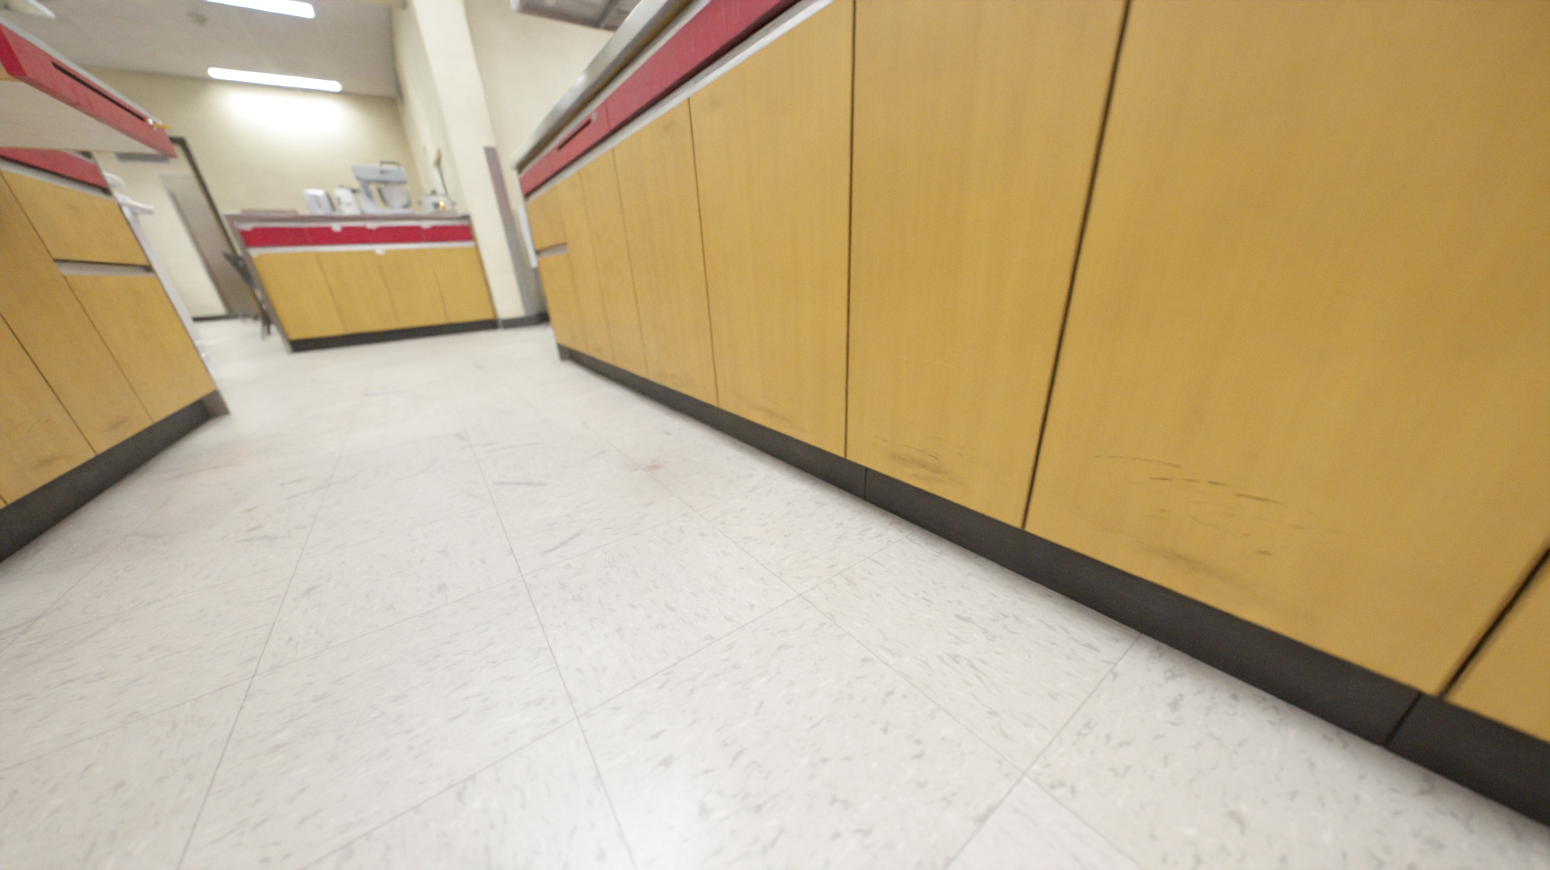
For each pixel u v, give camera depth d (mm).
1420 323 304
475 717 492
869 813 386
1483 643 321
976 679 499
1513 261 273
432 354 2927
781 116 707
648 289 1275
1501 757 357
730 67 768
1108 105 404
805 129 676
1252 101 335
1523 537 295
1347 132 306
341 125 6010
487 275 3836
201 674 570
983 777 407
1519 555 298
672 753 443
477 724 484
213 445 1432
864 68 574
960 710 467
